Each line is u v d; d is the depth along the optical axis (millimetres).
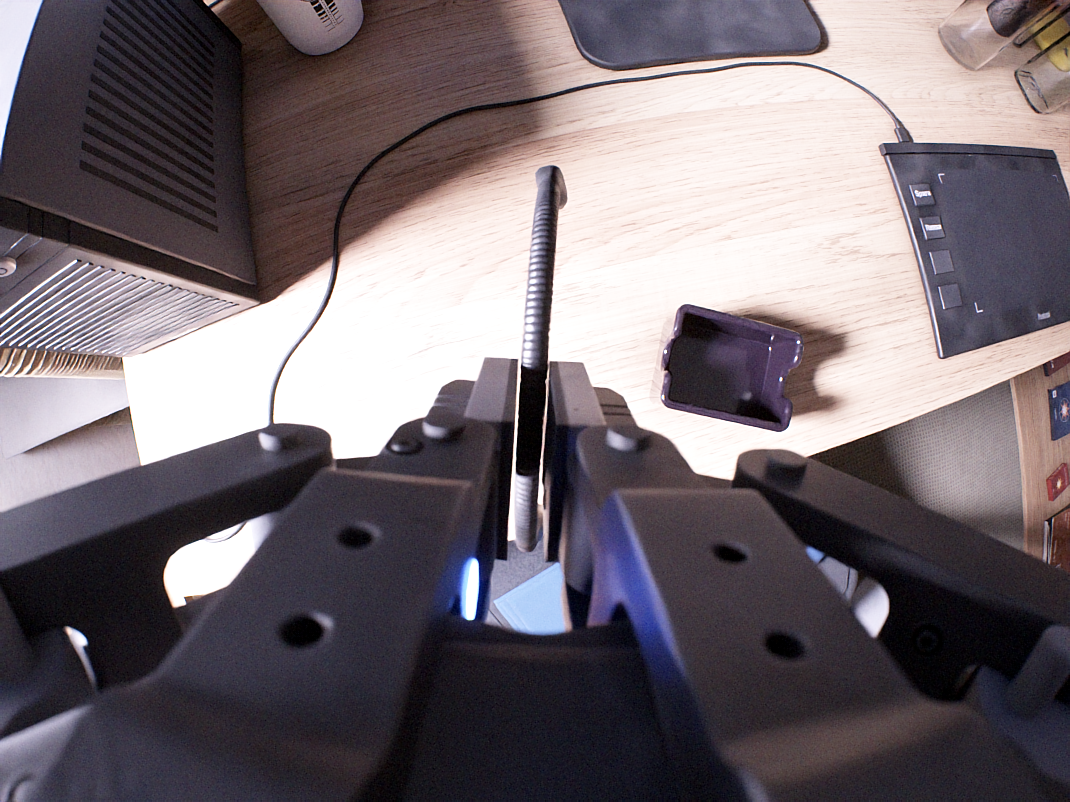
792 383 364
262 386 374
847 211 361
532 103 367
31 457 705
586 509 54
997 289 347
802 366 364
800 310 363
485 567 65
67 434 826
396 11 370
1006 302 347
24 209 138
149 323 311
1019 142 353
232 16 374
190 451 50
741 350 362
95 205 188
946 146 348
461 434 61
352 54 371
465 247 369
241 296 337
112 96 195
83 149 176
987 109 354
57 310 221
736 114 363
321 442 56
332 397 373
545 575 621
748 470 57
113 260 204
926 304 360
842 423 363
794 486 53
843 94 360
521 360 97
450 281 370
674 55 352
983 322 349
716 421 366
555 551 76
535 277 97
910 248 360
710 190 364
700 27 351
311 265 373
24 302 188
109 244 199
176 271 260
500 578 639
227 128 338
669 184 365
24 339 230
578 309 368
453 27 368
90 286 214
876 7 357
